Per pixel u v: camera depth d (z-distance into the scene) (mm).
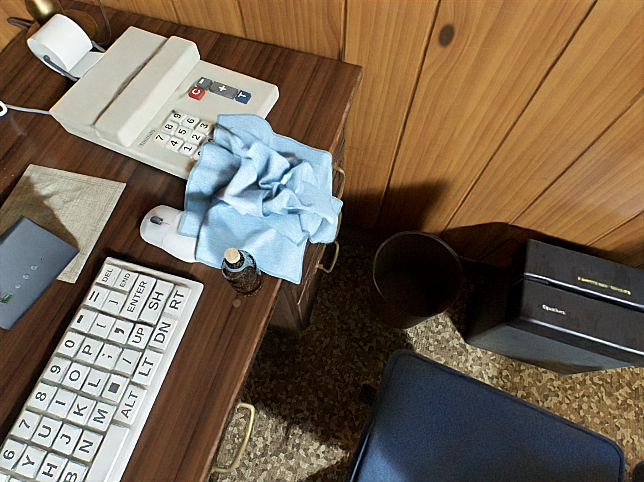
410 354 743
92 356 437
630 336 799
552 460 655
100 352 440
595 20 509
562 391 1130
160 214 499
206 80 591
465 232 1084
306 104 618
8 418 429
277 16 658
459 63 627
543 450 663
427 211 1050
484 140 757
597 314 818
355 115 810
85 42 575
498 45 580
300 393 1133
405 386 710
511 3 523
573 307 825
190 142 547
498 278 1055
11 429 413
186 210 493
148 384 426
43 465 393
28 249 461
